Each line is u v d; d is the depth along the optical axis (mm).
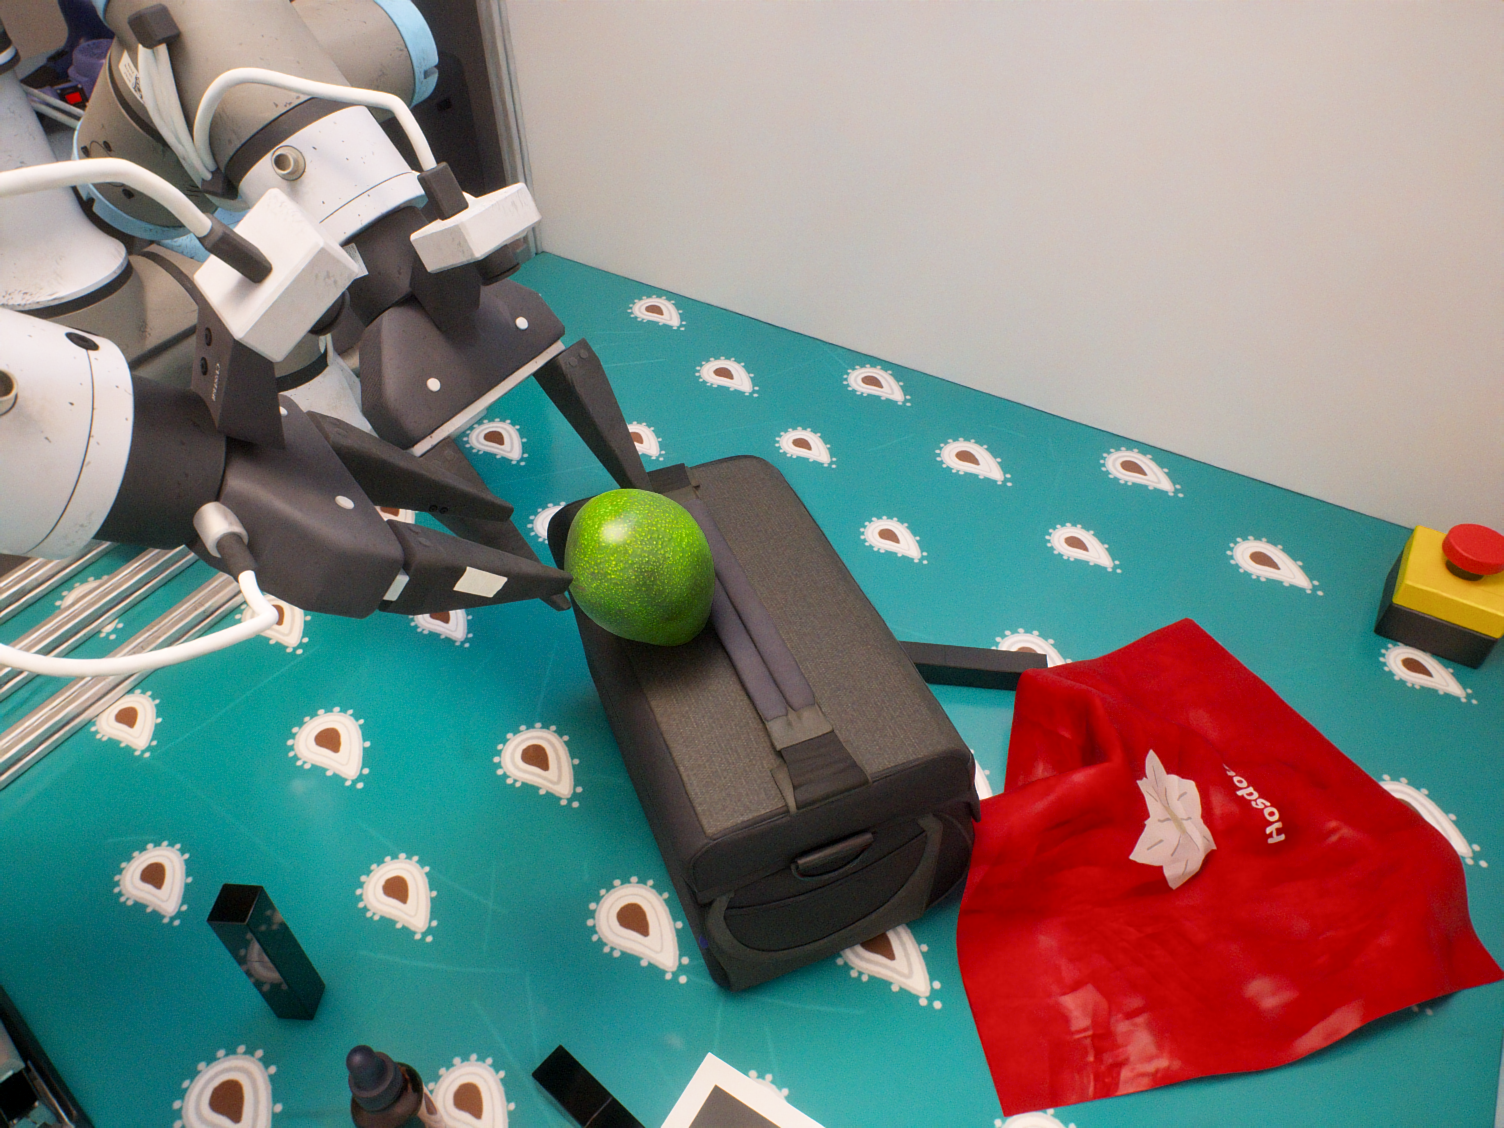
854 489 885
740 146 958
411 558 343
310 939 605
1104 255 844
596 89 1002
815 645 536
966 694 731
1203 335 842
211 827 657
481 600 380
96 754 696
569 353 495
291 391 804
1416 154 694
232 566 295
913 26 813
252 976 537
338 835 653
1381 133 697
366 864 639
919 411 962
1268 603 792
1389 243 734
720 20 893
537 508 868
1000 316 925
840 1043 564
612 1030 569
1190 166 771
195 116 416
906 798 498
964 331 953
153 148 451
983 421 951
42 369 265
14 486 262
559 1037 566
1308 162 730
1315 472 862
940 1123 536
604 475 898
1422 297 744
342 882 631
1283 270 781
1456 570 734
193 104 413
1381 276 749
